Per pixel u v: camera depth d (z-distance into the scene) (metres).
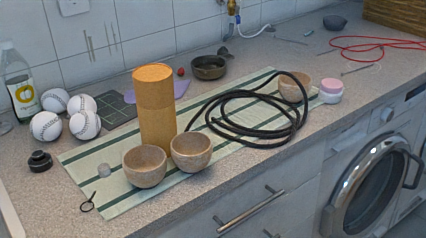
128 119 1.030
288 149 0.914
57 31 1.098
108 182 0.825
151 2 1.236
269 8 1.561
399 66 1.237
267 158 0.877
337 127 1.012
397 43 1.381
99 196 0.790
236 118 1.013
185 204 0.771
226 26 1.465
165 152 0.874
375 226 1.657
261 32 1.531
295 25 1.582
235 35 1.504
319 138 0.980
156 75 0.797
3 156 0.920
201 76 1.191
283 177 0.993
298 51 1.364
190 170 0.811
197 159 0.791
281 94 1.054
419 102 1.371
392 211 1.711
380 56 1.304
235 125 0.972
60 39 1.112
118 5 1.174
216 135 0.953
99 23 1.162
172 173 0.841
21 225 0.735
